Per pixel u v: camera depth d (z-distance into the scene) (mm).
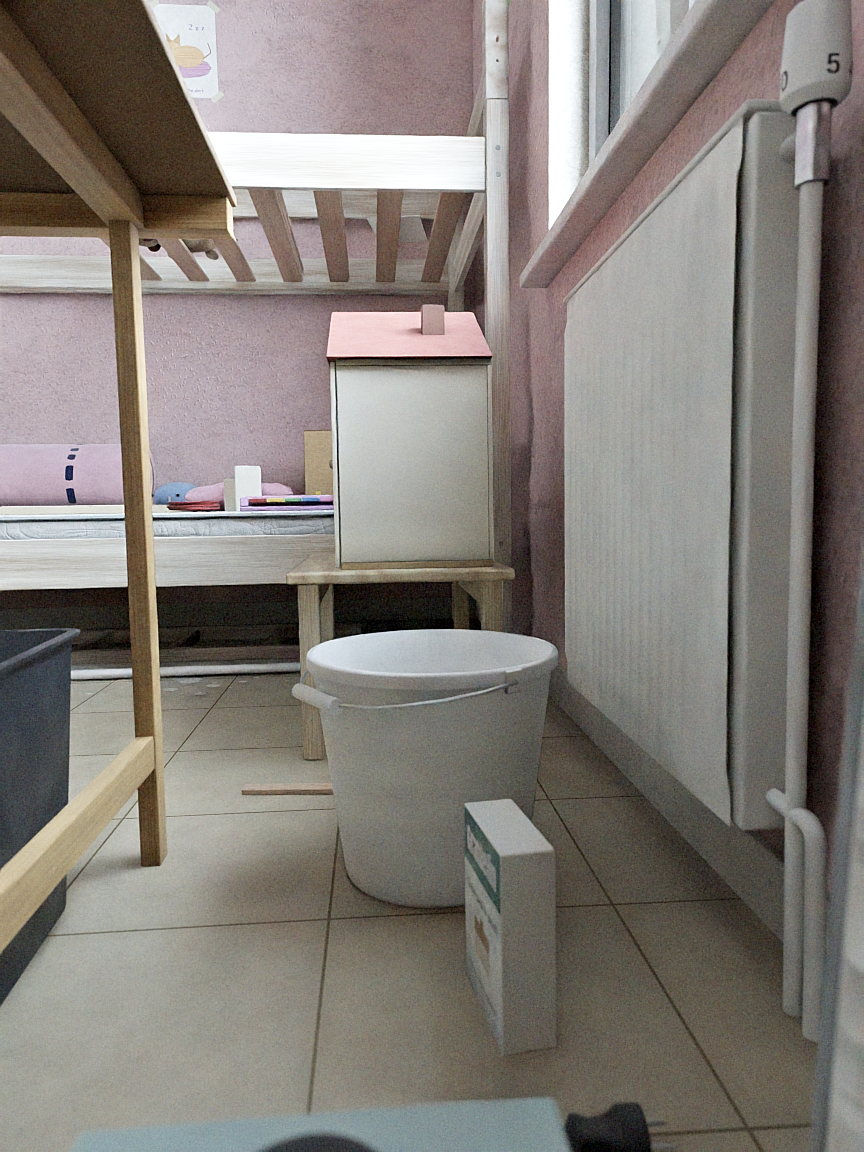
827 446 688
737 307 671
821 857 614
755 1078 589
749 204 647
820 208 603
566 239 1426
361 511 1325
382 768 811
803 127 599
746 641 672
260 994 697
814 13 580
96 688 1905
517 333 2092
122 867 949
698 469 751
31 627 2864
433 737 791
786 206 643
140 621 924
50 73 654
